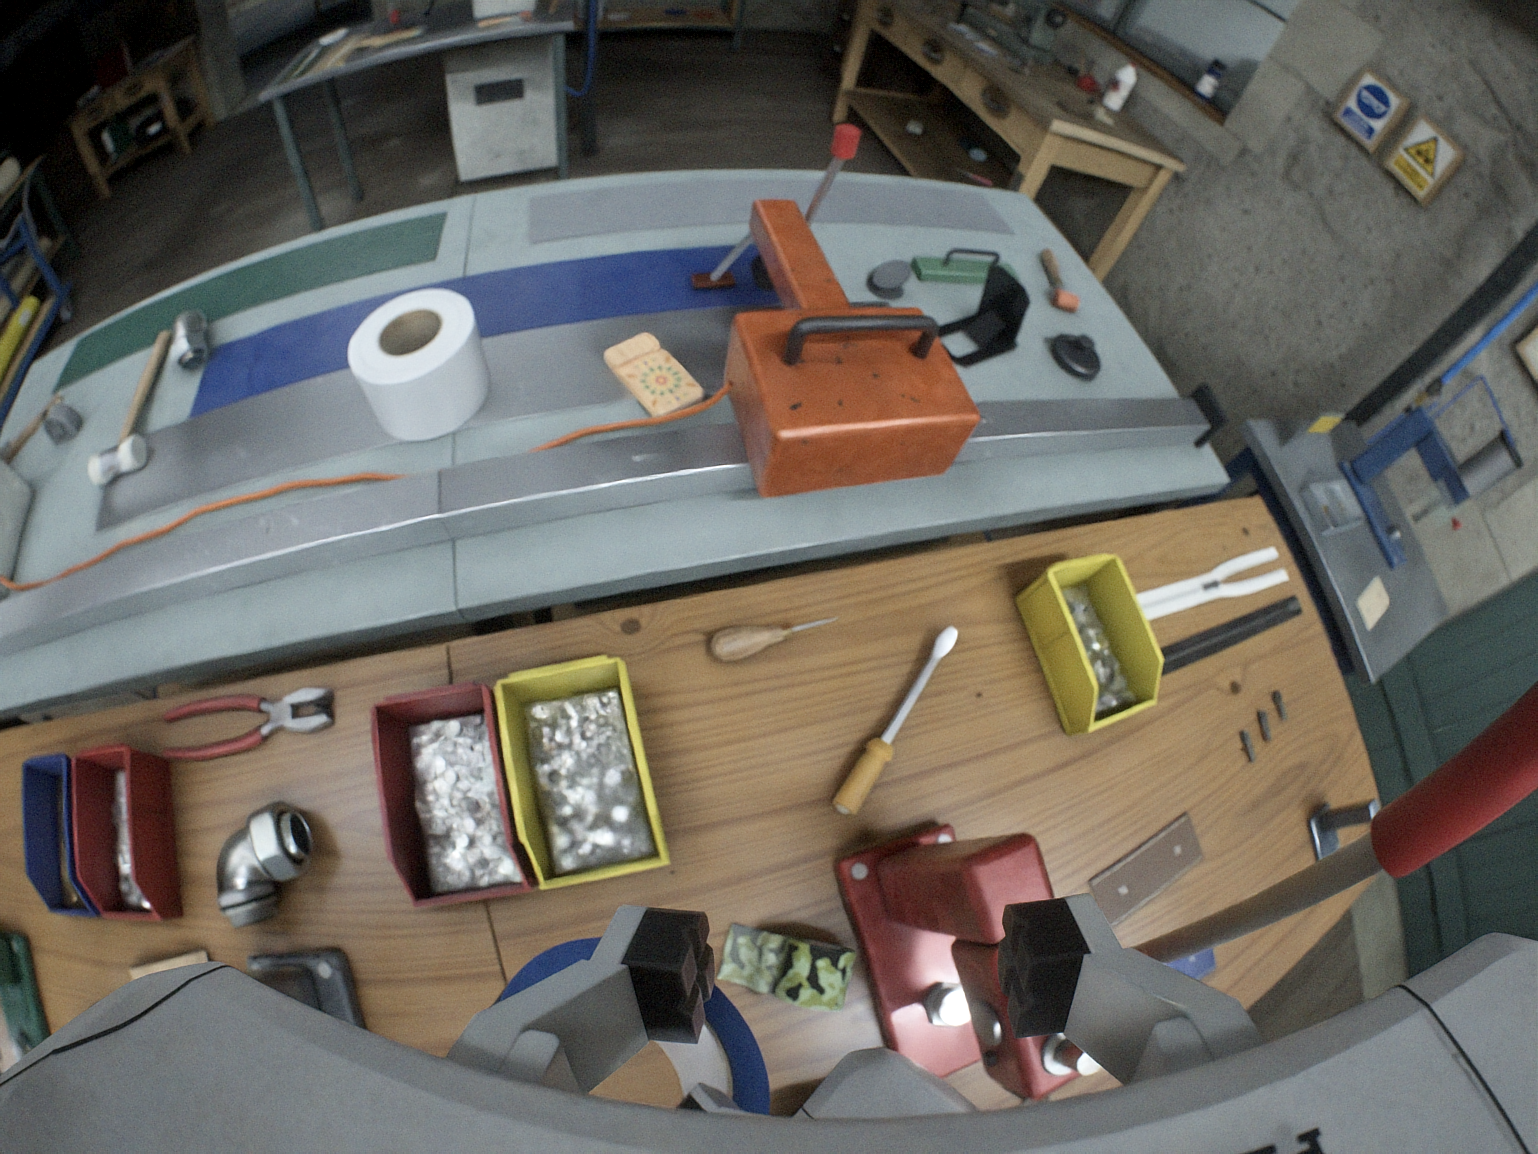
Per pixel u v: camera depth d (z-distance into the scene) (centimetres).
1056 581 62.5
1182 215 179.9
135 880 29.6
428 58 283.5
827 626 59.4
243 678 104.8
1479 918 109.6
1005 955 8.9
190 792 39.7
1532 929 82.7
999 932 31.4
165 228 184.2
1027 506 75.5
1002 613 63.6
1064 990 7.5
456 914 42.6
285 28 347.3
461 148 186.1
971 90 178.0
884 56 270.7
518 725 48.0
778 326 58.5
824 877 49.7
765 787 52.1
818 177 101.3
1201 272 181.6
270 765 43.3
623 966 7.9
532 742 48.2
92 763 33.6
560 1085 5.8
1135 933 51.3
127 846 34.0
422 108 246.1
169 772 39.3
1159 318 208.7
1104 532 71.3
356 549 55.2
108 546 49.2
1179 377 207.7
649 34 325.0
